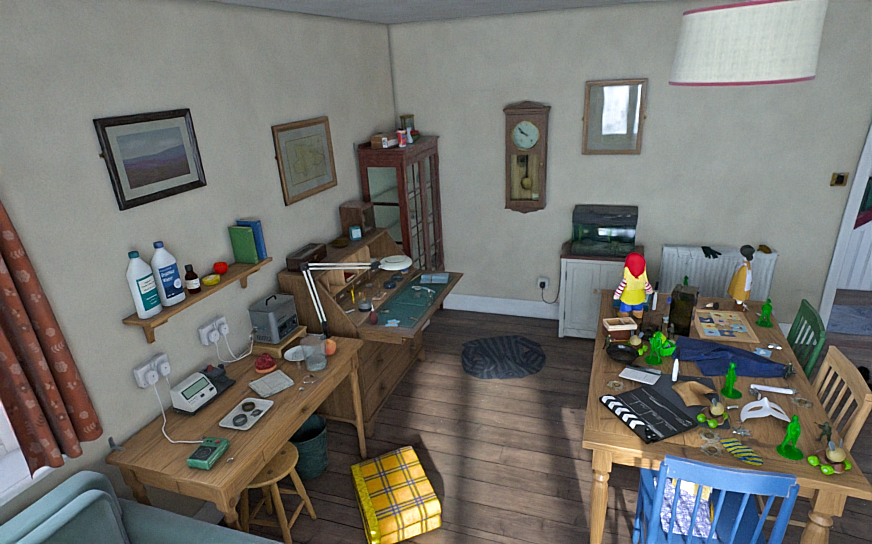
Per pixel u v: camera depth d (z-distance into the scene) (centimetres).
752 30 137.1
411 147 372.6
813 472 177.8
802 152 352.2
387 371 339.7
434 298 325.5
